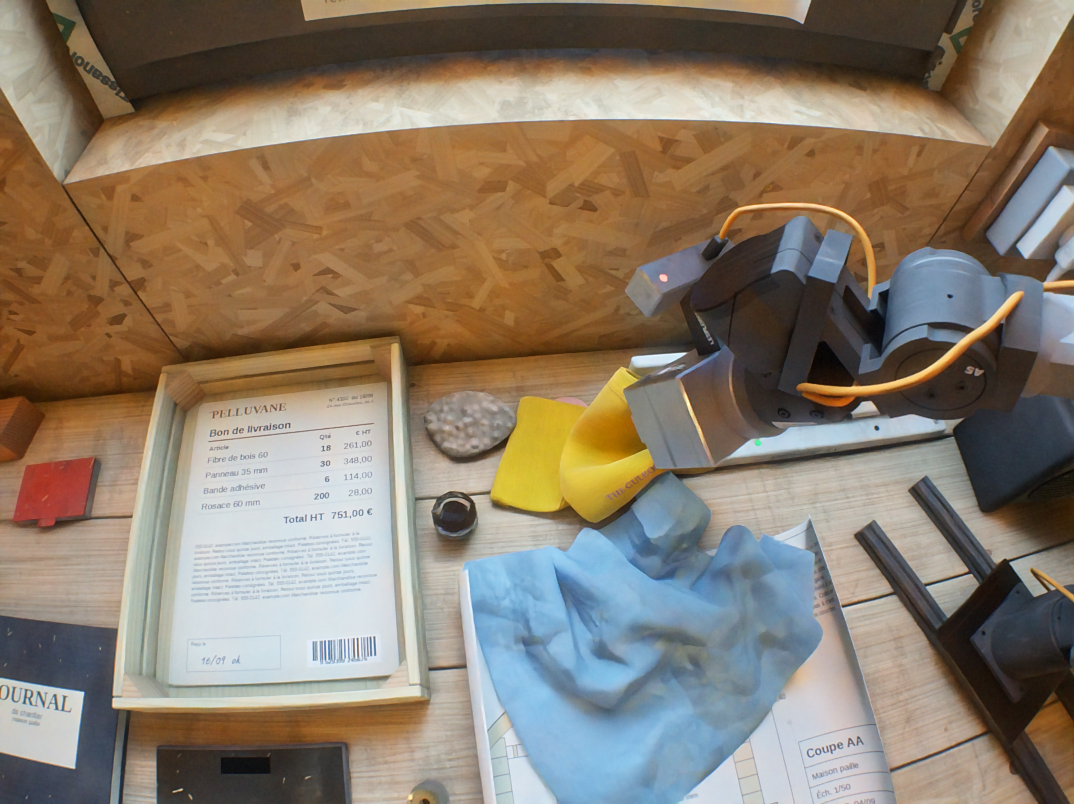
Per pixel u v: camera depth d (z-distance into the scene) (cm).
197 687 42.7
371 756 41.5
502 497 52.8
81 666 41.6
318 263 48.5
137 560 44.2
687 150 42.4
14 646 41.8
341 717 43.1
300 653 44.6
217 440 55.4
